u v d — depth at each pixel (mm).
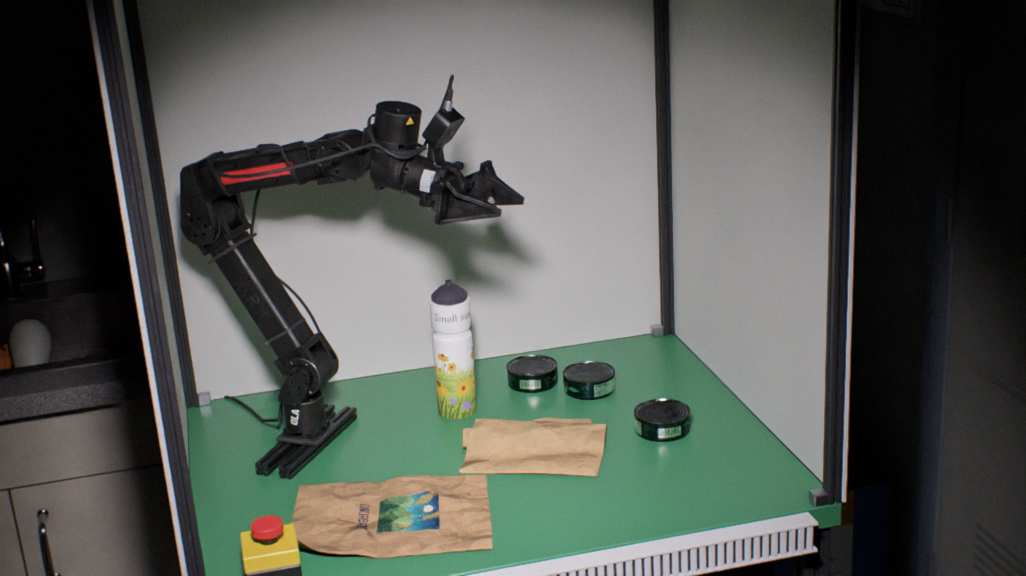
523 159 2222
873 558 2845
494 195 1815
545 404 2134
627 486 1867
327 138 1863
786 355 1905
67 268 2774
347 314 2235
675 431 1982
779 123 1820
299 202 2153
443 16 2113
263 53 2063
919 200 2600
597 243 2304
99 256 2783
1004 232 2327
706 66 2052
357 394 2212
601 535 1748
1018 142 2251
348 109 2124
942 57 2429
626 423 2053
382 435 2063
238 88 2071
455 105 2164
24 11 2594
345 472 1955
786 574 2798
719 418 2051
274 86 2084
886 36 2632
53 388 2241
